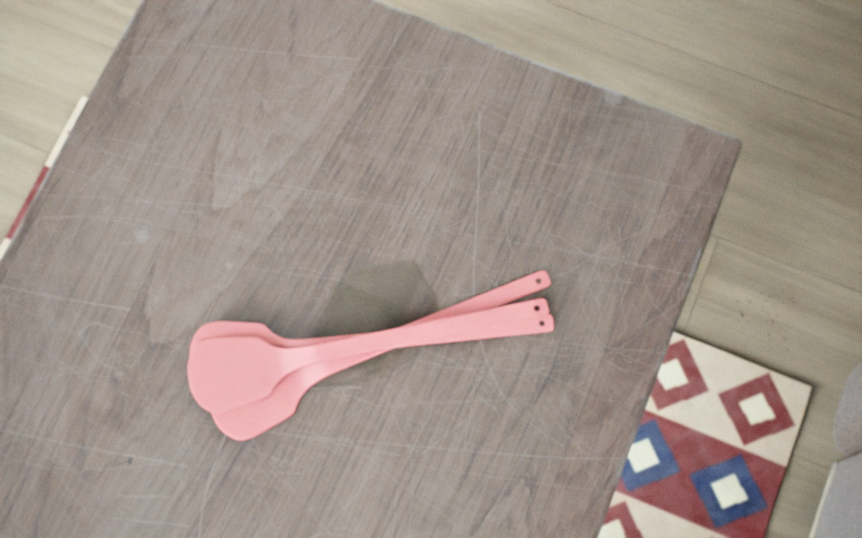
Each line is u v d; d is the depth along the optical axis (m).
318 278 0.713
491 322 0.701
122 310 0.706
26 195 1.326
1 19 1.385
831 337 1.292
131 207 0.724
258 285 0.711
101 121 0.739
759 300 1.302
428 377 0.697
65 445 0.683
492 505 0.677
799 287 1.307
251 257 0.716
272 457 0.683
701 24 1.394
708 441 1.253
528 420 0.691
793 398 1.267
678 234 0.723
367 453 0.684
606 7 1.399
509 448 0.686
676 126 0.743
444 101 0.746
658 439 1.253
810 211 1.332
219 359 0.688
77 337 0.701
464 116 0.743
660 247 0.721
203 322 0.704
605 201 0.729
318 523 0.673
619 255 0.719
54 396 0.691
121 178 0.729
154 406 0.690
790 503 1.242
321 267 0.715
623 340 0.705
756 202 1.334
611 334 0.705
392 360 0.700
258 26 0.759
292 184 0.729
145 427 0.687
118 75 0.748
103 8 1.391
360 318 0.706
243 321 0.705
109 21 1.386
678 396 1.266
